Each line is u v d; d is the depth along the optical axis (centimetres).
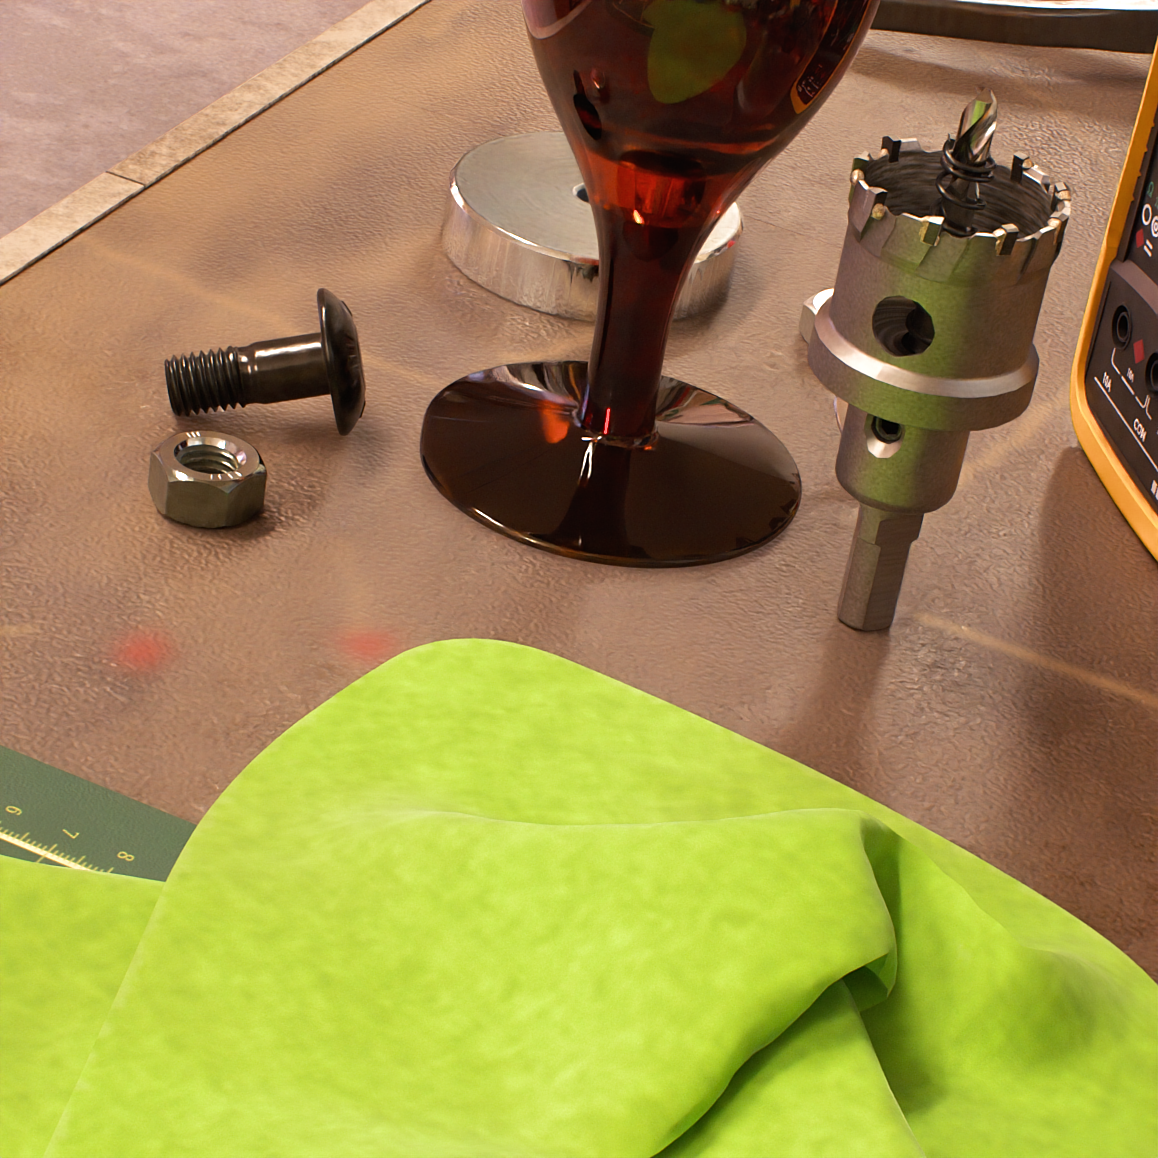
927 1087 51.1
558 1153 47.6
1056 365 72.5
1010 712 60.7
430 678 58.4
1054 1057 51.8
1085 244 77.8
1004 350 58.2
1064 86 85.6
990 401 58.3
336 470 64.2
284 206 73.2
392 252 72.2
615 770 56.9
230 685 57.7
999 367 58.4
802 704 59.9
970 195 57.9
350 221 73.1
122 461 63.3
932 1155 49.5
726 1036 48.7
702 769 57.4
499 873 51.6
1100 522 67.0
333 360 63.5
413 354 68.5
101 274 69.4
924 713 60.2
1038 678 61.8
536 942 50.8
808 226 76.4
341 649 59.1
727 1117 48.7
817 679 60.6
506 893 51.4
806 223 76.5
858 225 57.7
